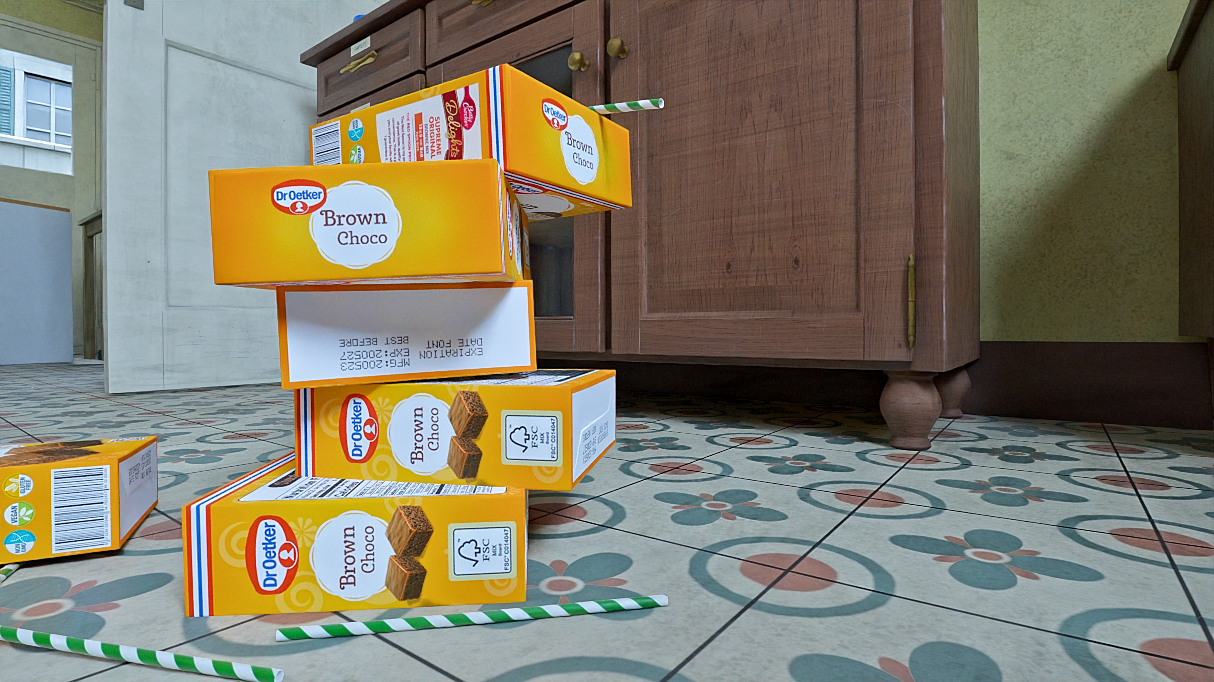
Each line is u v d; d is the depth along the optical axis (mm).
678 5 887
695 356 895
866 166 725
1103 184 921
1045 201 968
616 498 535
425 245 311
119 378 1369
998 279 1011
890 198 709
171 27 1442
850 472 626
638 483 587
